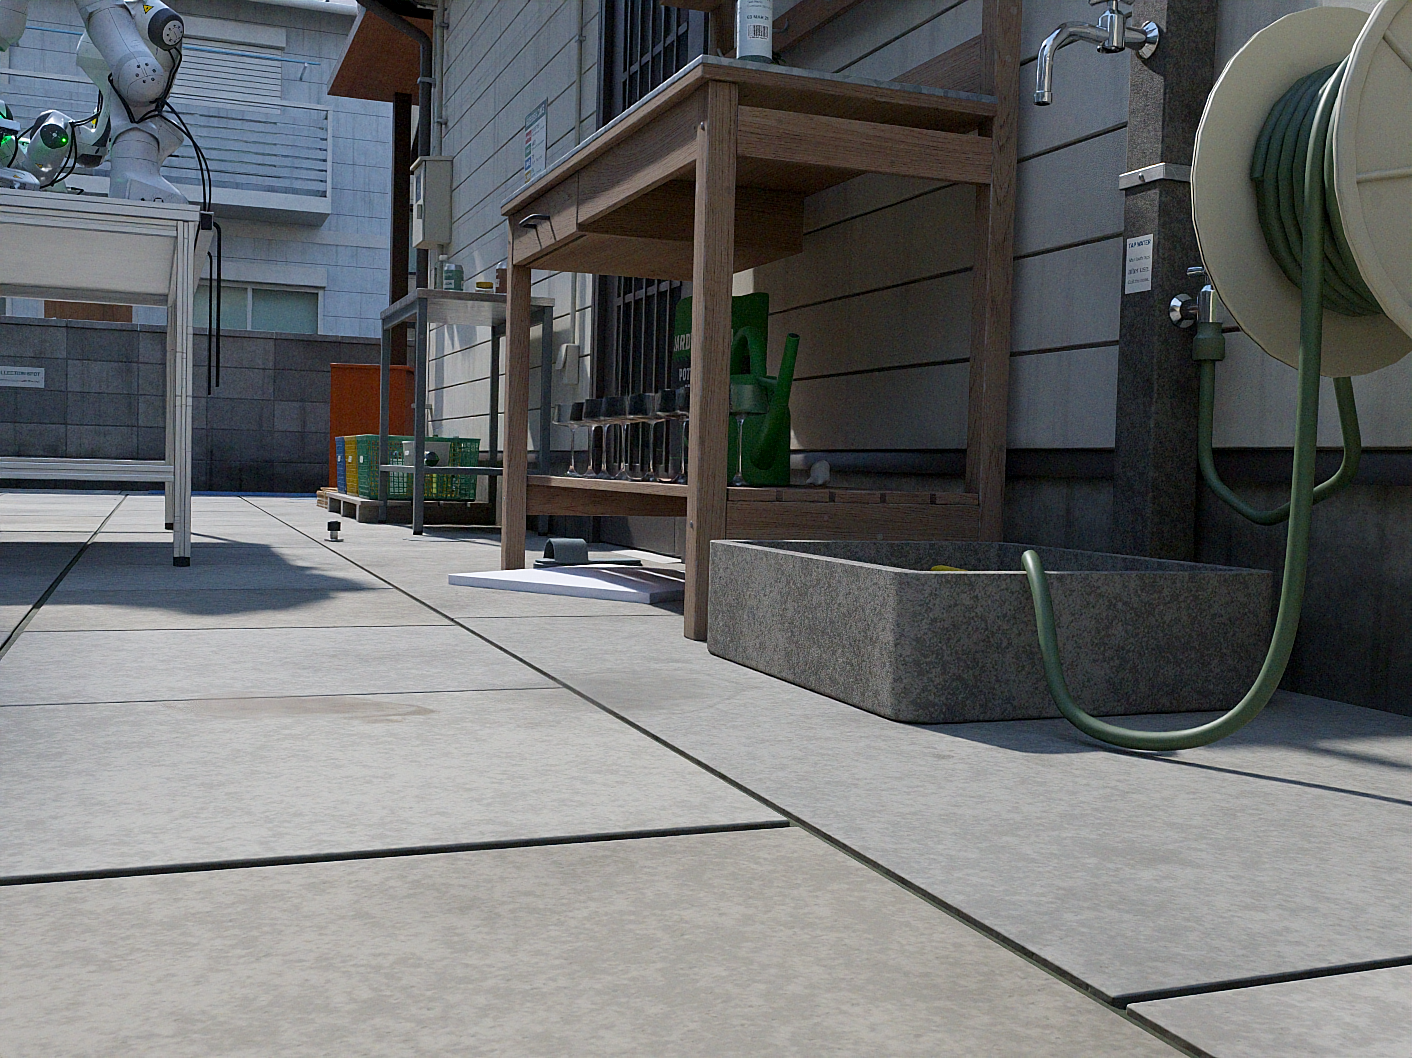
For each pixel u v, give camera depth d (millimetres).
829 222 2812
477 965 690
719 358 1979
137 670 1585
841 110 2103
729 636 1783
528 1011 634
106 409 8680
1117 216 1962
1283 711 1515
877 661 1415
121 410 8712
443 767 1124
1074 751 1262
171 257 3575
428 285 7042
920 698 1371
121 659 1665
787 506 2029
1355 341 1319
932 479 2439
